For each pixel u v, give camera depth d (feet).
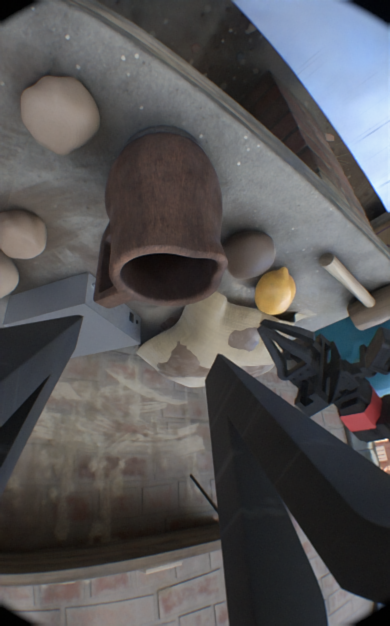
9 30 0.715
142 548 2.011
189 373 2.369
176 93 0.963
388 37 1.067
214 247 0.831
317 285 2.113
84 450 2.461
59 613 1.799
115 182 0.951
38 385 0.187
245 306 2.317
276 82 2.884
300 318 2.549
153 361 2.438
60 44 0.790
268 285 1.806
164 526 2.609
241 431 0.215
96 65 0.861
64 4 0.692
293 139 2.442
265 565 0.171
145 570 1.875
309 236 1.652
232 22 2.567
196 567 2.600
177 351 2.206
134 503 2.532
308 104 3.339
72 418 2.510
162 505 2.682
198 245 0.819
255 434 0.199
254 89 3.114
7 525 1.897
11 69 0.827
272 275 1.818
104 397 2.779
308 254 1.794
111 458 2.583
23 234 1.288
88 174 1.221
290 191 1.369
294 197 1.402
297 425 0.187
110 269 0.888
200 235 0.839
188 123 1.062
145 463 2.757
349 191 2.624
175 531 2.597
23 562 1.571
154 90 0.949
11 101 0.921
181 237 0.809
